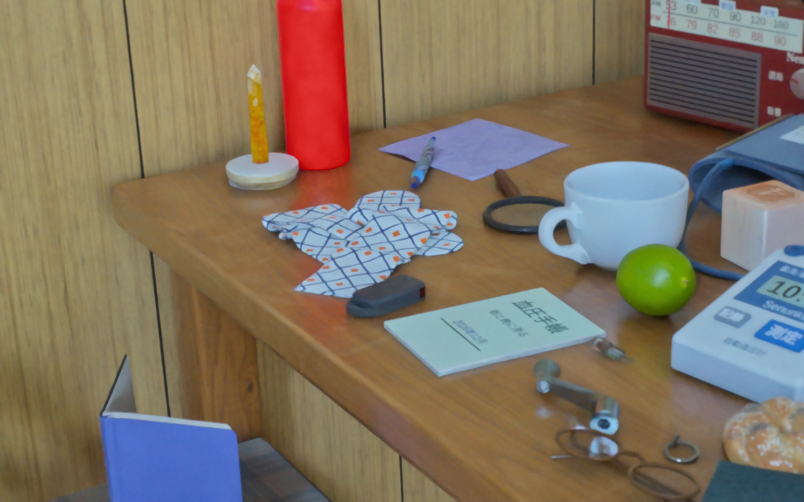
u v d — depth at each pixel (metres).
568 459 1.119
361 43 1.879
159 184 1.728
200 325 1.708
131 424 1.368
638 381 1.229
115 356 1.843
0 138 1.691
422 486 2.142
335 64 1.712
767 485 1.001
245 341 1.742
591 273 1.438
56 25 1.684
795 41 1.702
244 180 1.691
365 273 1.450
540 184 1.674
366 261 1.469
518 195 1.613
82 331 1.812
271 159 1.734
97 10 1.702
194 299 1.697
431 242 1.521
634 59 2.097
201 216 1.626
